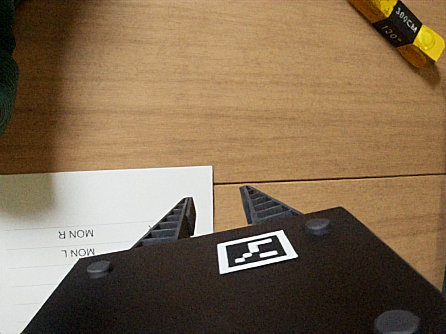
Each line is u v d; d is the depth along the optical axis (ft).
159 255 0.312
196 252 0.303
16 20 0.721
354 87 0.971
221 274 0.257
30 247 0.757
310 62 0.926
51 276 0.774
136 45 0.800
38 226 0.759
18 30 0.724
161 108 0.827
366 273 0.217
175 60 0.827
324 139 0.954
